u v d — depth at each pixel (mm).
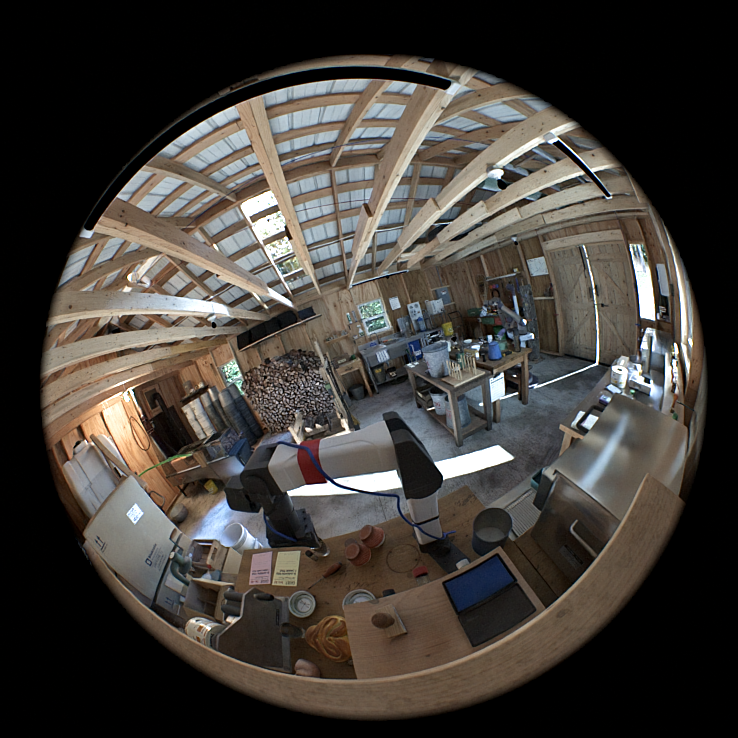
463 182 802
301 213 2064
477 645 78
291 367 3662
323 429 2298
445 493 1509
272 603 288
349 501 1772
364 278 4071
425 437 2349
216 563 727
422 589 216
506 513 360
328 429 2323
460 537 440
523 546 318
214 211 1231
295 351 3955
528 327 2827
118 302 410
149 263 1128
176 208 701
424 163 1502
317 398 3854
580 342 2228
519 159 921
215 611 255
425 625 148
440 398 2280
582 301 1880
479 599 155
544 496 276
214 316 1677
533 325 2747
